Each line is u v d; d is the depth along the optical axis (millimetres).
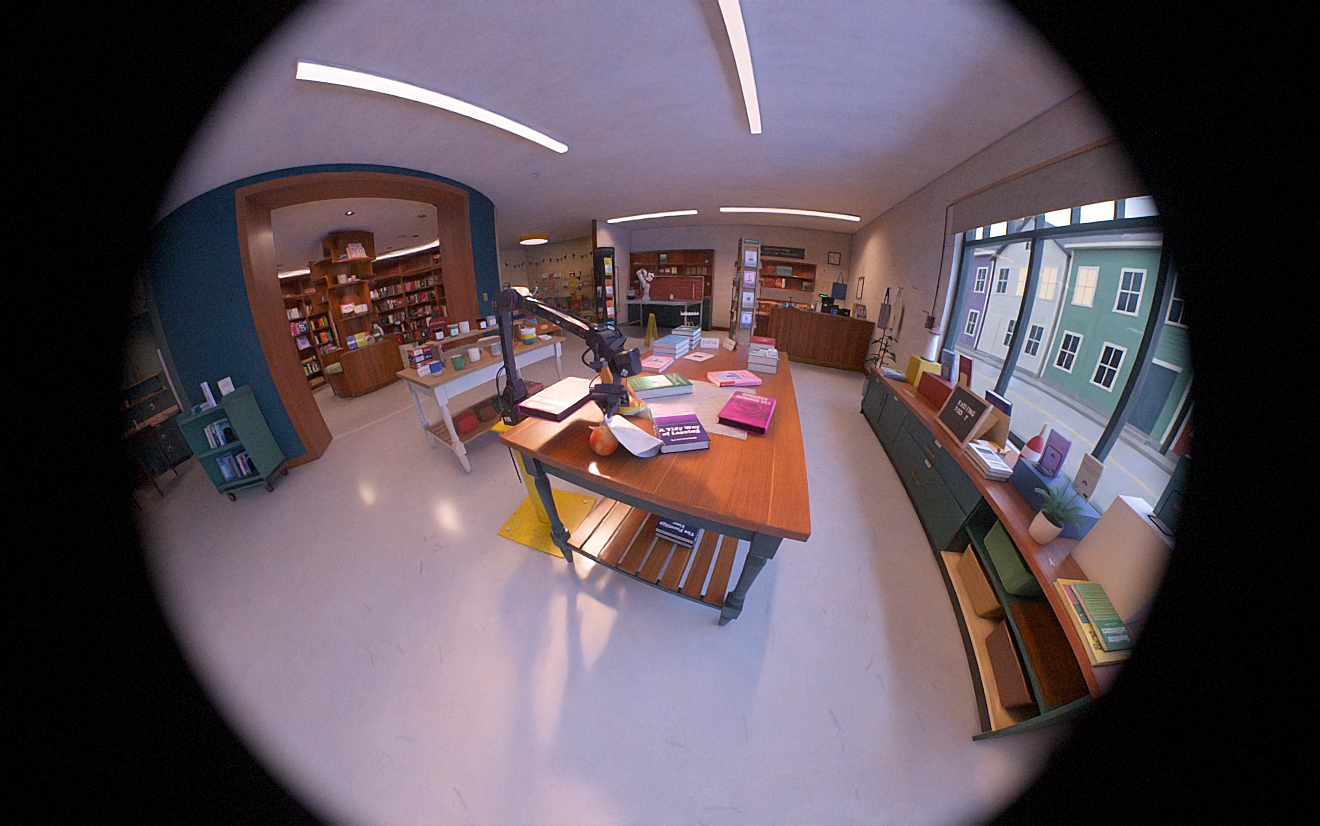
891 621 696
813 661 648
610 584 1022
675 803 277
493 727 427
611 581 1036
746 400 926
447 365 1621
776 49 705
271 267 883
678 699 591
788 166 2281
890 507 1292
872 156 1557
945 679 389
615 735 474
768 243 5477
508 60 737
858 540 1127
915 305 2258
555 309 711
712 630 826
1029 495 503
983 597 495
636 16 564
